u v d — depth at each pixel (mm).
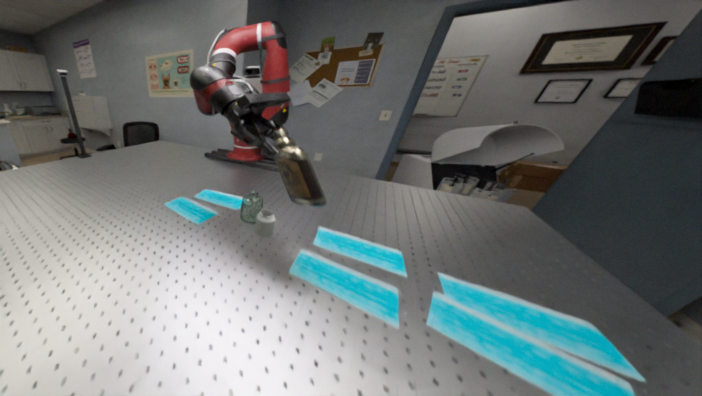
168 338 325
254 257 488
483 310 365
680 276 834
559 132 2258
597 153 1256
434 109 2726
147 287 412
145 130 2731
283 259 482
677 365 291
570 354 304
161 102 2384
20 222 626
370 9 1664
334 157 2188
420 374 282
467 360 297
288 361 296
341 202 741
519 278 430
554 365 289
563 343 317
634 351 307
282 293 399
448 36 2463
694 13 1706
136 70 2437
